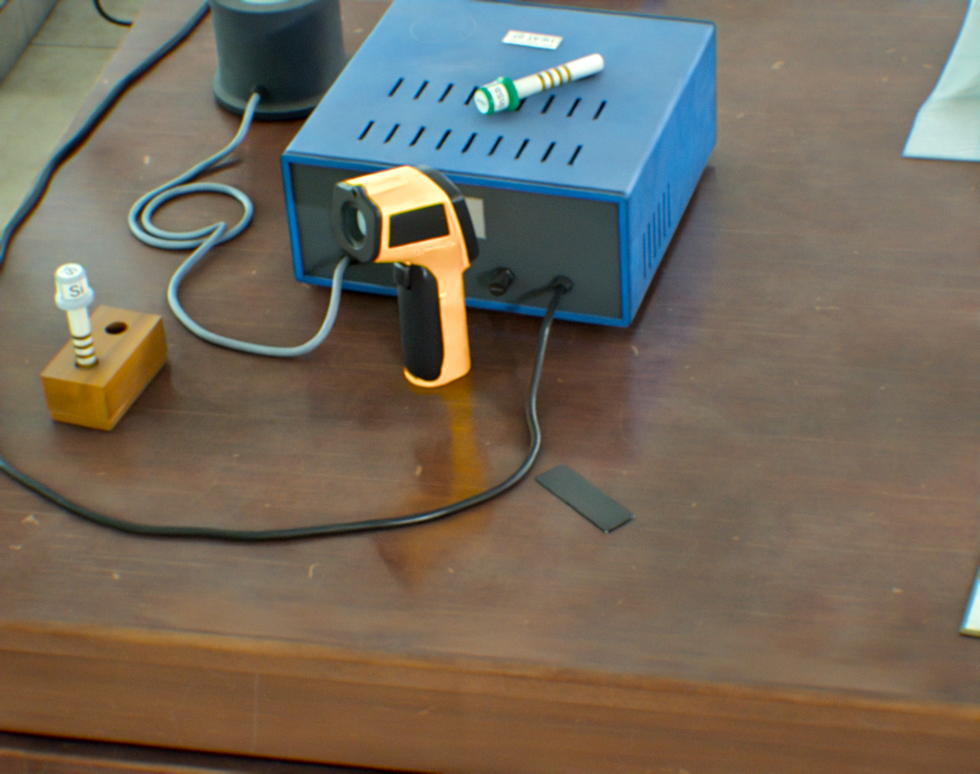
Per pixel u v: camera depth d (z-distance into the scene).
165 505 1.678
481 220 1.785
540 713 1.572
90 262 1.927
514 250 1.792
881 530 1.613
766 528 1.621
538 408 1.741
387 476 1.689
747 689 1.505
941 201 1.924
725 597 1.569
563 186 1.745
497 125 1.819
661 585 1.582
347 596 1.592
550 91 1.854
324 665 1.557
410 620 1.570
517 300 1.818
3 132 3.874
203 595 1.601
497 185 1.759
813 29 2.157
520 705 1.571
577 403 1.743
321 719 1.614
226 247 1.932
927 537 1.604
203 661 1.576
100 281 1.904
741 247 1.889
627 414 1.729
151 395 1.781
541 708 1.569
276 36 2.042
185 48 2.198
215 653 1.570
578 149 1.798
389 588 1.596
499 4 1.970
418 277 1.713
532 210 1.766
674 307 1.830
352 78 1.888
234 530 1.642
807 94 2.068
